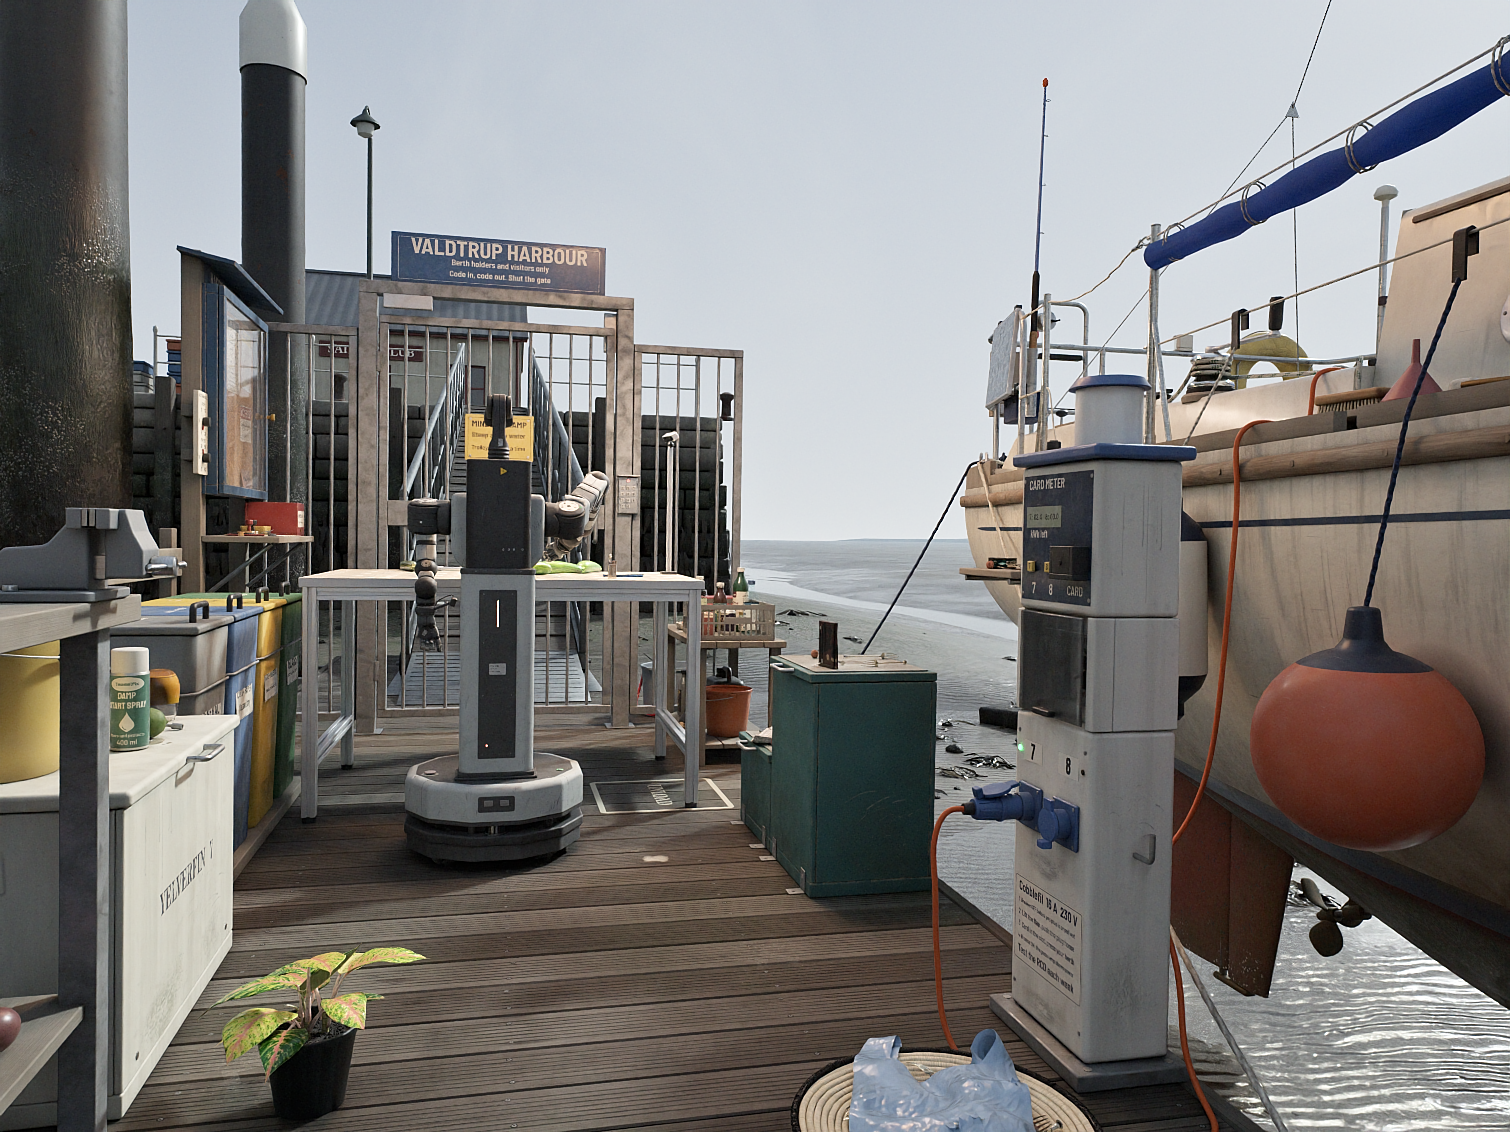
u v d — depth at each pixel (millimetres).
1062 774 1965
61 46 3623
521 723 3089
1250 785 2665
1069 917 1937
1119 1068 1884
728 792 3988
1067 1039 1942
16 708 1747
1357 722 1674
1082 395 1960
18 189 3606
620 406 5250
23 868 1684
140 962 1805
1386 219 4734
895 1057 1749
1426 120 1868
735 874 3021
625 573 4077
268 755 3420
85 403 3687
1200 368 3033
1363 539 1946
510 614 3070
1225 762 2732
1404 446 1816
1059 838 1927
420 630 3370
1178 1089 1877
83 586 1448
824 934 2581
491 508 3065
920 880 2895
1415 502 1823
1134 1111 1802
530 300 5137
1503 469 1653
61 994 1553
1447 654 1799
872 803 2857
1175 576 1899
